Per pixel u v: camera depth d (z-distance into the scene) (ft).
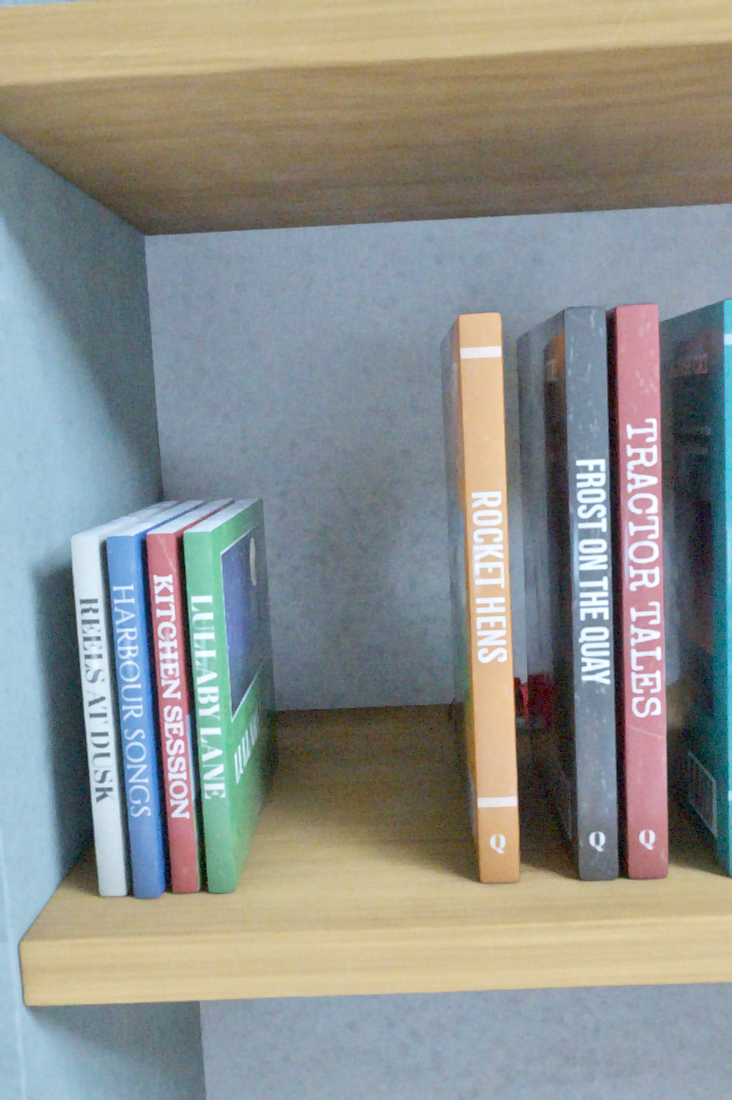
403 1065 2.076
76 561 1.185
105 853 1.225
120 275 1.711
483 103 1.175
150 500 1.847
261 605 1.559
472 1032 2.065
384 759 1.679
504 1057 2.069
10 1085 1.142
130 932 1.147
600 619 1.174
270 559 1.964
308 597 1.971
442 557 1.956
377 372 1.919
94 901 1.226
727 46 1.024
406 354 1.914
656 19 1.012
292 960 1.132
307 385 1.925
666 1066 2.064
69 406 1.410
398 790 1.538
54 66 1.030
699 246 1.881
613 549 1.204
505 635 1.182
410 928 1.127
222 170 1.427
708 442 1.201
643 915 1.128
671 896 1.168
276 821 1.442
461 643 1.367
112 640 1.219
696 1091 2.068
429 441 1.932
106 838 1.223
